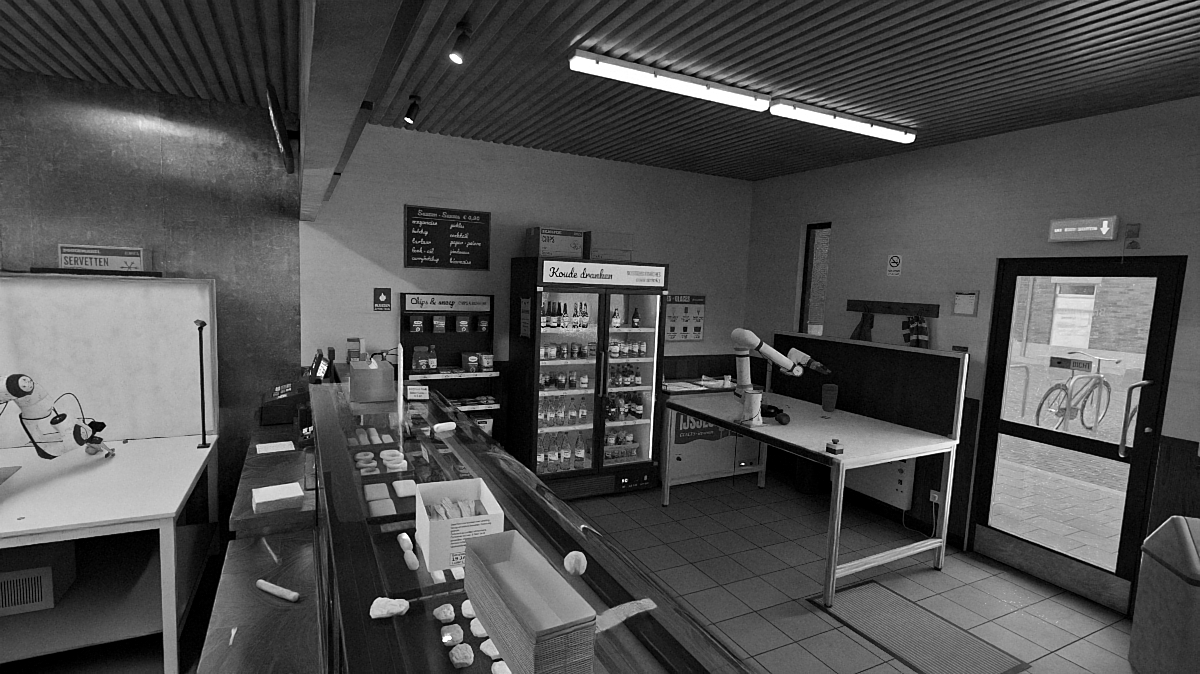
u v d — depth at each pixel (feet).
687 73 9.904
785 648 9.725
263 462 8.944
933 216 14.251
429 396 6.836
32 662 8.719
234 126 12.969
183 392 11.611
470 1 7.628
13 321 10.397
